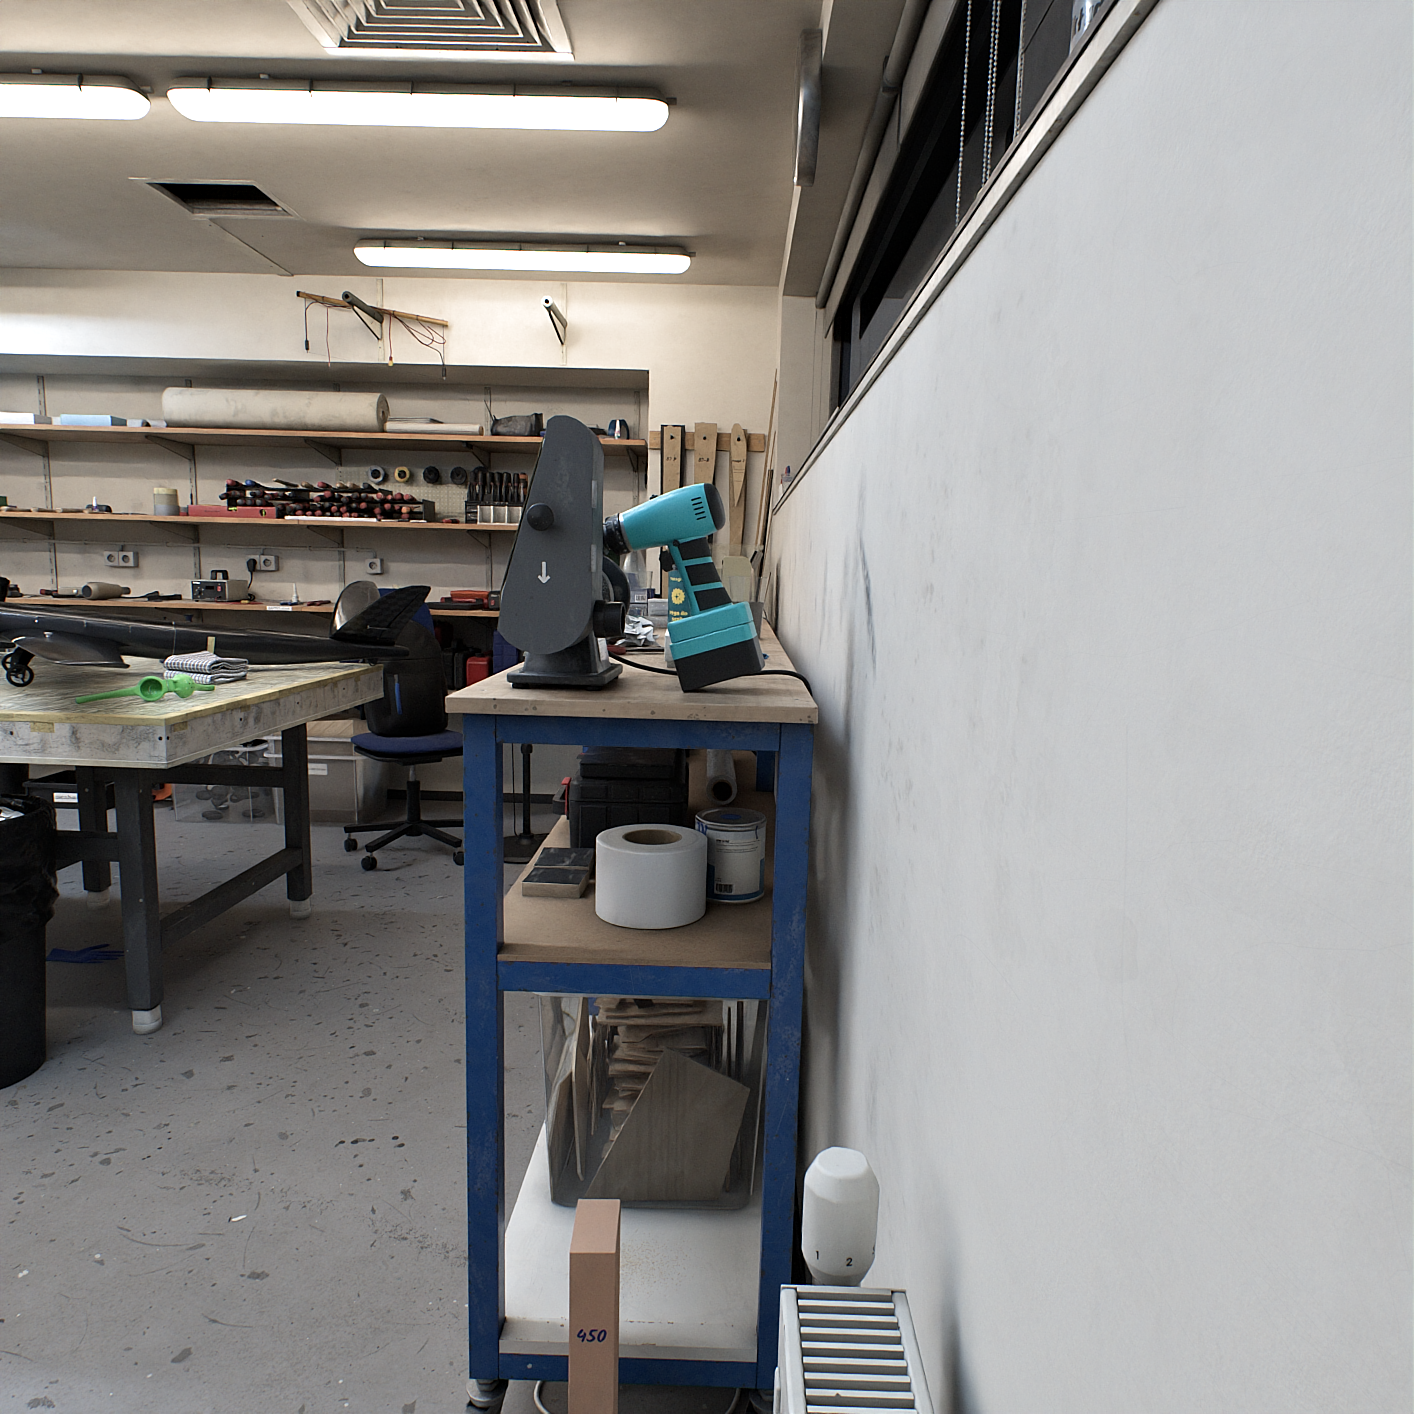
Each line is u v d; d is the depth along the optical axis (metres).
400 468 4.682
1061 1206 0.428
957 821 0.643
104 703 2.344
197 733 2.287
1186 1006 0.318
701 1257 1.462
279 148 2.894
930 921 0.718
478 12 2.131
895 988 0.856
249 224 3.567
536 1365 1.301
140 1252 1.711
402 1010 2.656
